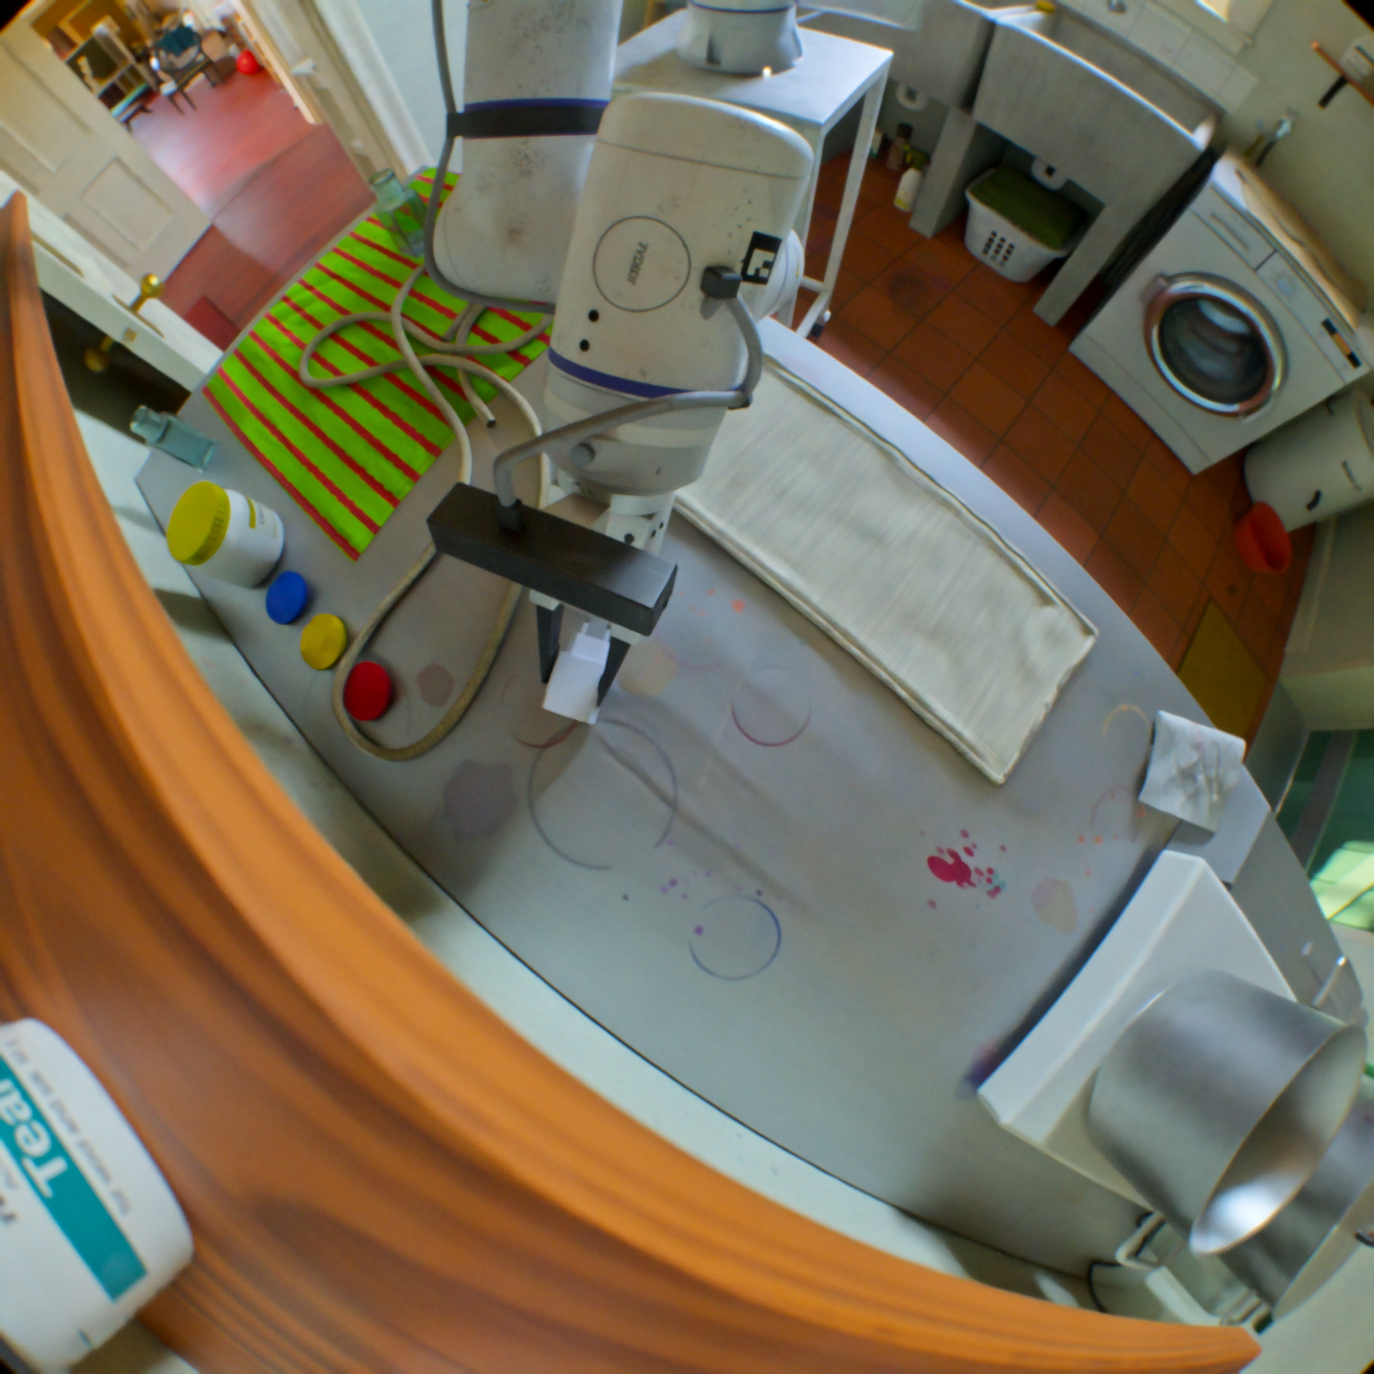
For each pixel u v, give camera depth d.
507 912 0.448
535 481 0.472
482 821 0.454
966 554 0.448
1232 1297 0.185
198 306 1.548
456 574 0.469
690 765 0.451
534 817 0.452
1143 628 1.321
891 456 0.454
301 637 0.461
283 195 1.594
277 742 0.423
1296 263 0.517
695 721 0.453
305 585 0.468
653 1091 0.400
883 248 1.431
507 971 0.420
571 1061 0.369
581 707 0.429
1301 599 1.288
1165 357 1.074
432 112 1.014
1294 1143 0.188
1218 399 1.022
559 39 0.177
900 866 0.439
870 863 0.440
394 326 0.469
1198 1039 0.261
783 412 0.463
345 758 0.462
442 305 0.491
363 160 1.366
